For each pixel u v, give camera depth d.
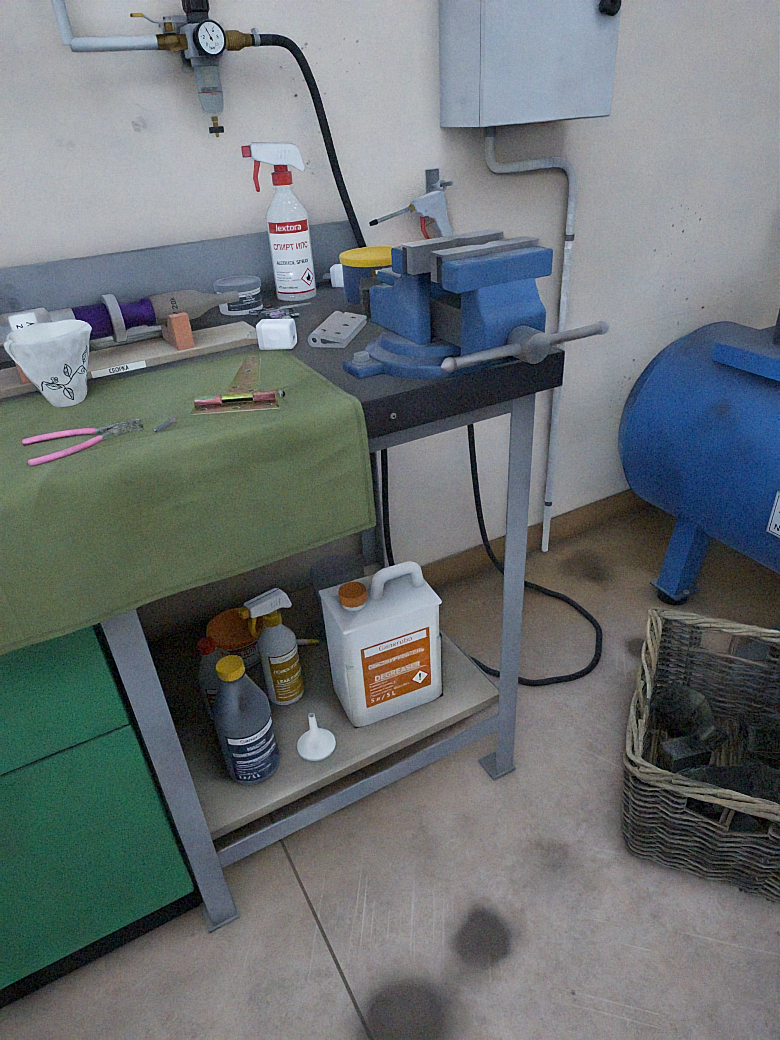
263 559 0.798
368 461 0.804
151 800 0.934
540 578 1.885
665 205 1.659
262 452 0.733
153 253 1.140
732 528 1.518
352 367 0.839
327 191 1.255
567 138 1.446
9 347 0.741
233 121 1.130
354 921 1.125
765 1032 0.963
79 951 1.069
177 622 1.521
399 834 1.254
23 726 0.787
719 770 1.135
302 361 0.904
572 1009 1.001
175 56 1.052
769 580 1.823
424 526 1.753
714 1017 0.982
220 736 1.096
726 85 1.585
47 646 0.756
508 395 0.874
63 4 0.924
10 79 0.971
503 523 1.893
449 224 1.351
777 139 1.740
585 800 1.292
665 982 1.024
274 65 1.123
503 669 1.193
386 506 1.610
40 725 0.797
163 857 0.996
